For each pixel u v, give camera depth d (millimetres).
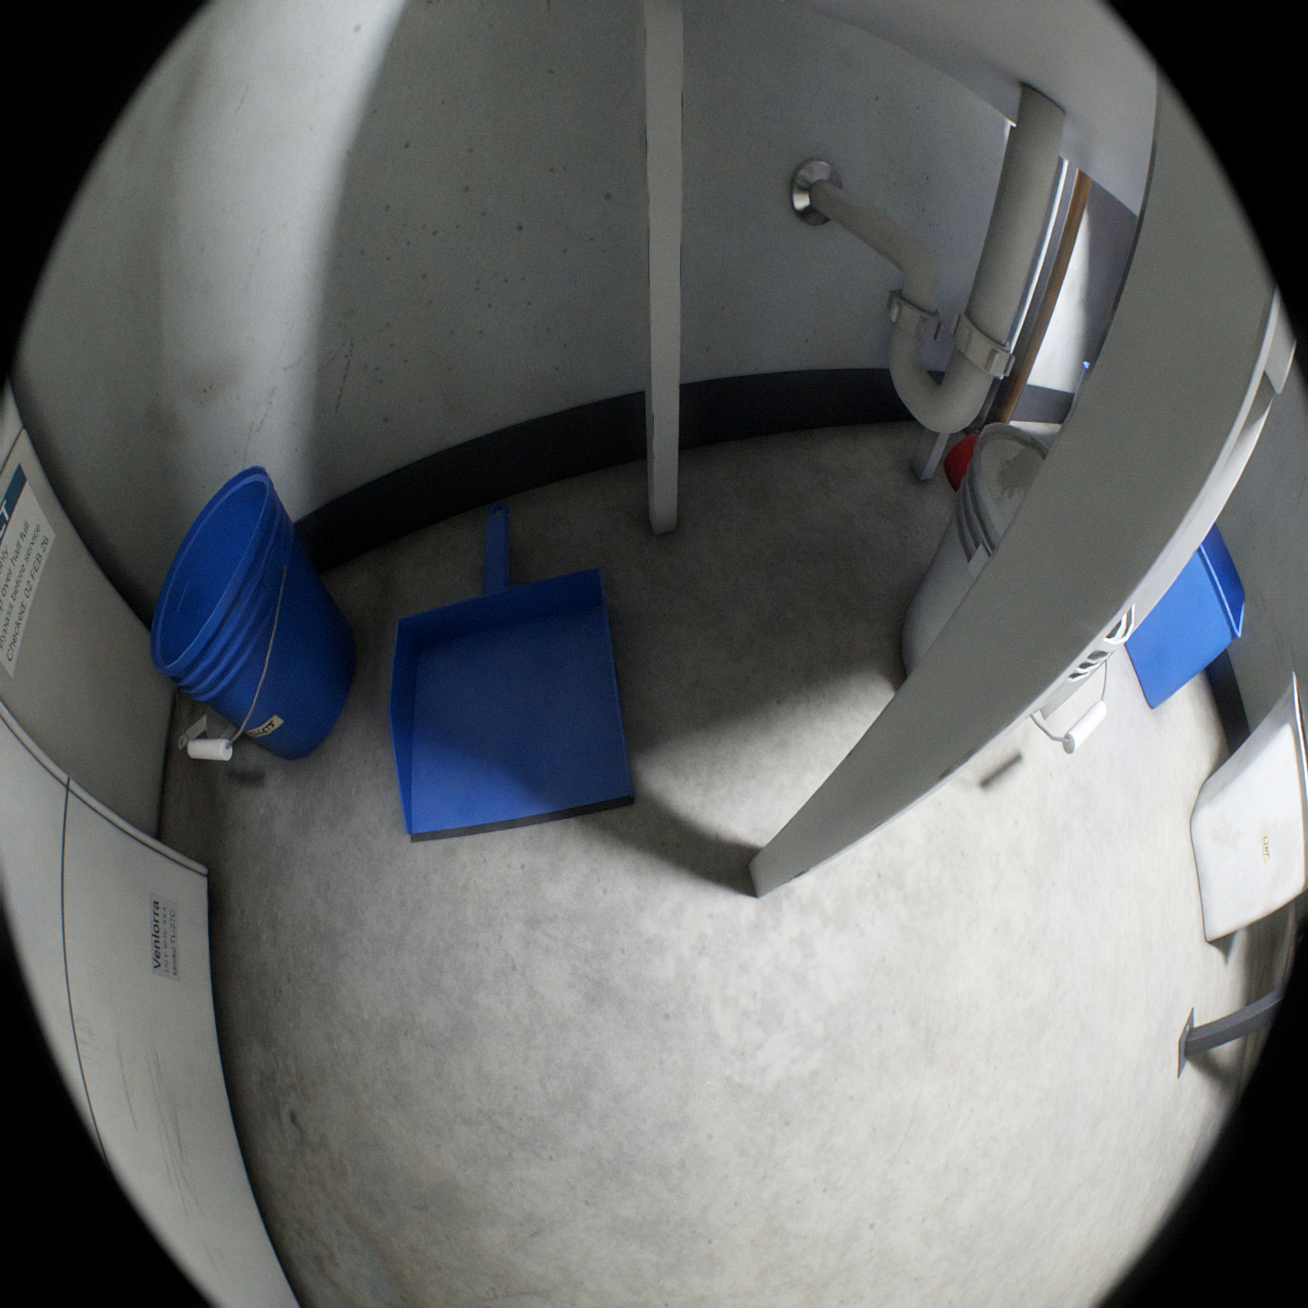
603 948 377
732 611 535
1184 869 295
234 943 329
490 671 500
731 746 463
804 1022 339
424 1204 236
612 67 258
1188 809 339
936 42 117
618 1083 320
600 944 379
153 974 171
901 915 375
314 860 396
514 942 377
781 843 298
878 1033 325
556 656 508
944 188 379
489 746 461
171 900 248
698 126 324
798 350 578
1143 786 385
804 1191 257
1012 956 333
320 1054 295
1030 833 392
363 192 264
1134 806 375
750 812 432
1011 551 81
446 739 464
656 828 428
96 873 124
